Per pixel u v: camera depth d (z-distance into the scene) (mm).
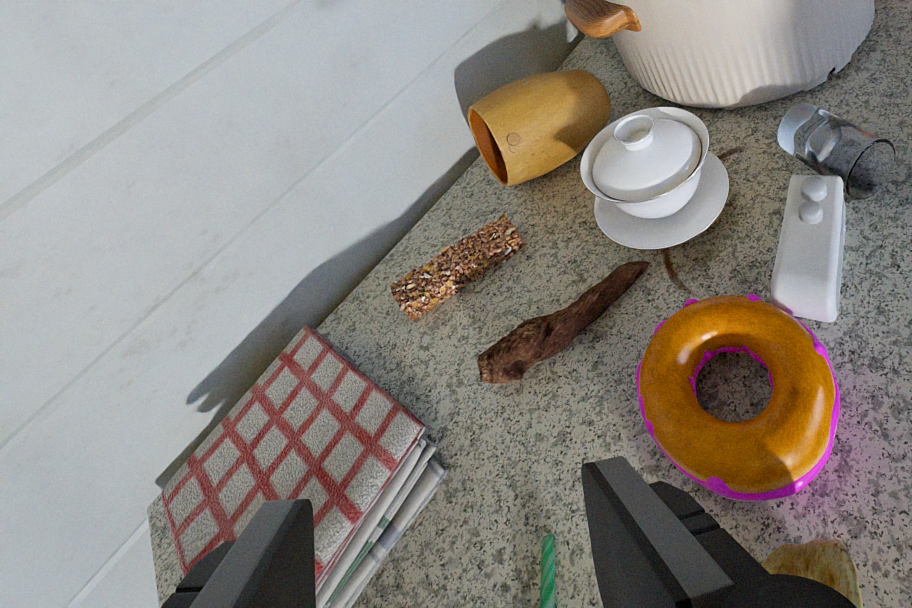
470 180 512
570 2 482
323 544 189
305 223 422
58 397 269
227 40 392
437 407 282
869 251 249
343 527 195
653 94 503
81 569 253
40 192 281
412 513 218
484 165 526
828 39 359
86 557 257
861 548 144
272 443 257
